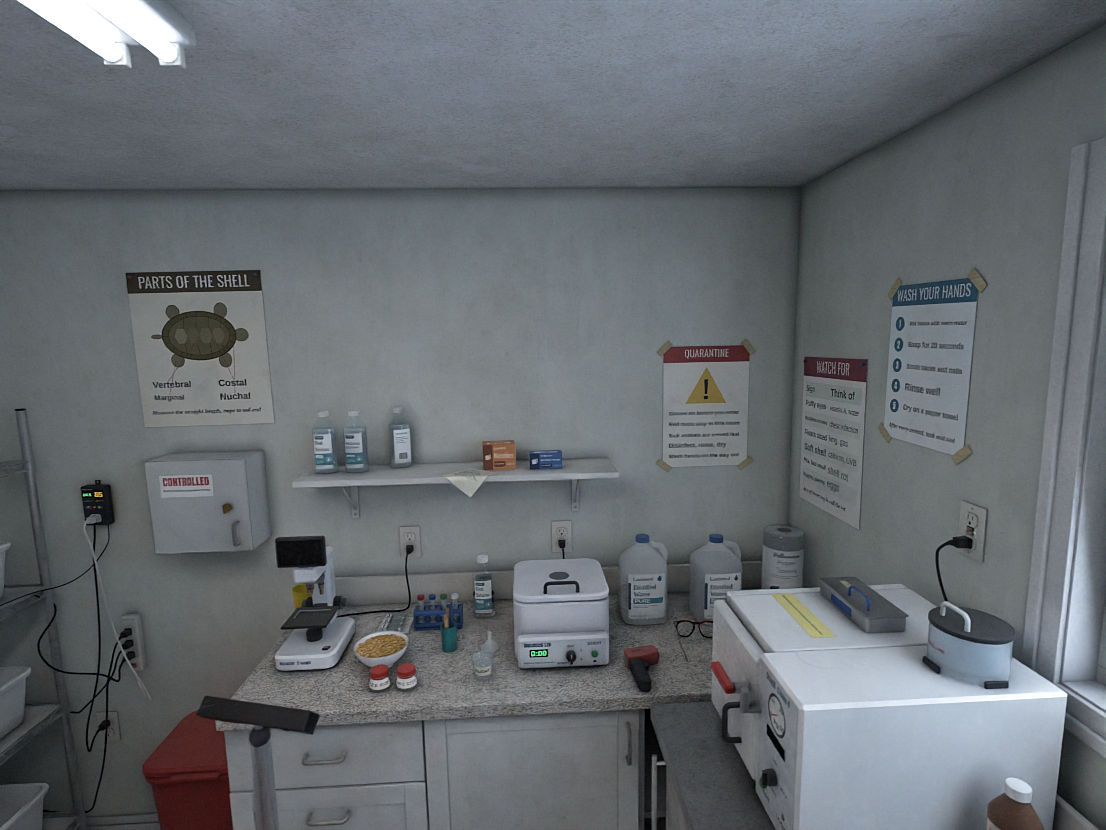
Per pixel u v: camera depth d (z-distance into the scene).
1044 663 1.061
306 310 1.920
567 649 1.598
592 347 1.988
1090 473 0.986
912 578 1.437
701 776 1.219
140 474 1.963
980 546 1.212
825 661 1.080
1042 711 0.975
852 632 1.182
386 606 2.019
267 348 1.928
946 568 1.319
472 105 1.214
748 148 1.531
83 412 1.925
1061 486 1.018
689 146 1.505
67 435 1.932
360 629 1.863
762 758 1.113
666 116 1.295
